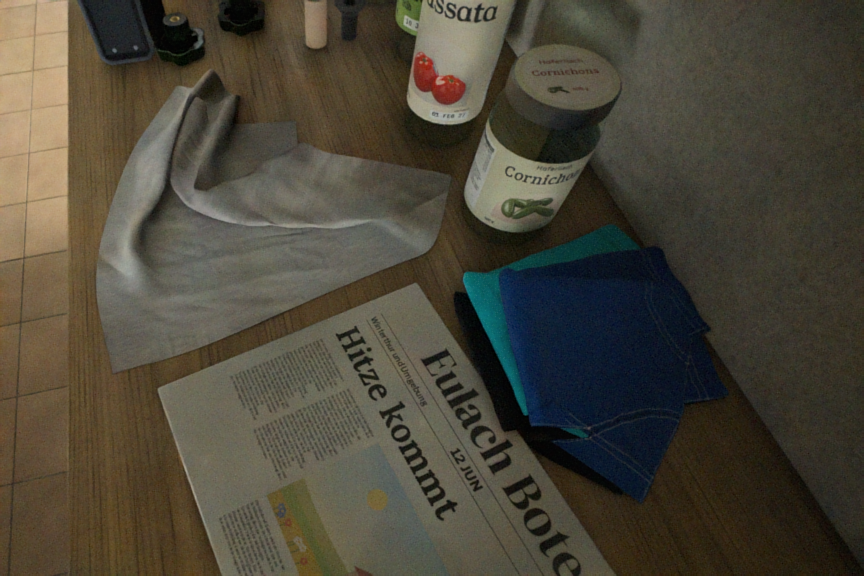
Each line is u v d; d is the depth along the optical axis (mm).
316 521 333
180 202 469
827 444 329
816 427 333
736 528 334
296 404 371
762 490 345
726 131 351
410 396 373
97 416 374
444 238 448
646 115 414
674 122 390
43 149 1796
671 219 411
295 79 552
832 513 335
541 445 358
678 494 344
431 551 323
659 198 418
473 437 358
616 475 345
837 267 302
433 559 321
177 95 540
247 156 494
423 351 390
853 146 282
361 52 573
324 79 552
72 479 353
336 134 511
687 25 363
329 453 354
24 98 1926
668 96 390
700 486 347
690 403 373
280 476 347
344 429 362
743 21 325
